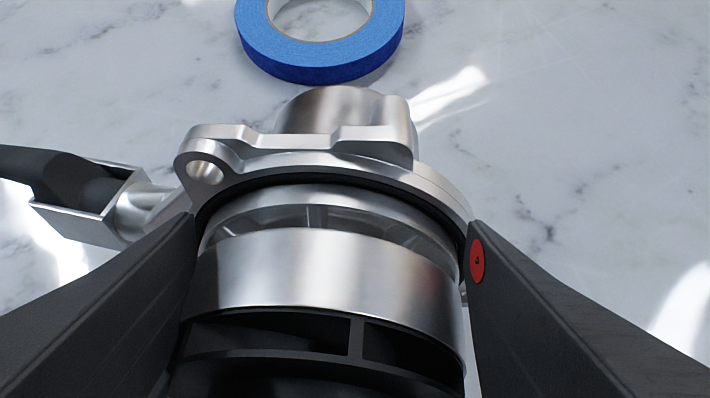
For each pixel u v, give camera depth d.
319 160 0.091
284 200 0.093
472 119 0.287
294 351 0.073
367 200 0.094
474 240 0.094
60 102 0.297
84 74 0.310
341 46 0.295
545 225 0.249
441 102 0.294
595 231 0.247
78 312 0.058
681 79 0.302
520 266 0.077
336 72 0.292
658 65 0.308
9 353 0.050
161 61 0.315
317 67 0.286
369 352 0.076
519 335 0.073
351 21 0.334
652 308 0.226
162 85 0.304
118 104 0.296
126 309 0.068
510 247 0.084
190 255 0.095
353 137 0.090
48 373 0.051
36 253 0.244
